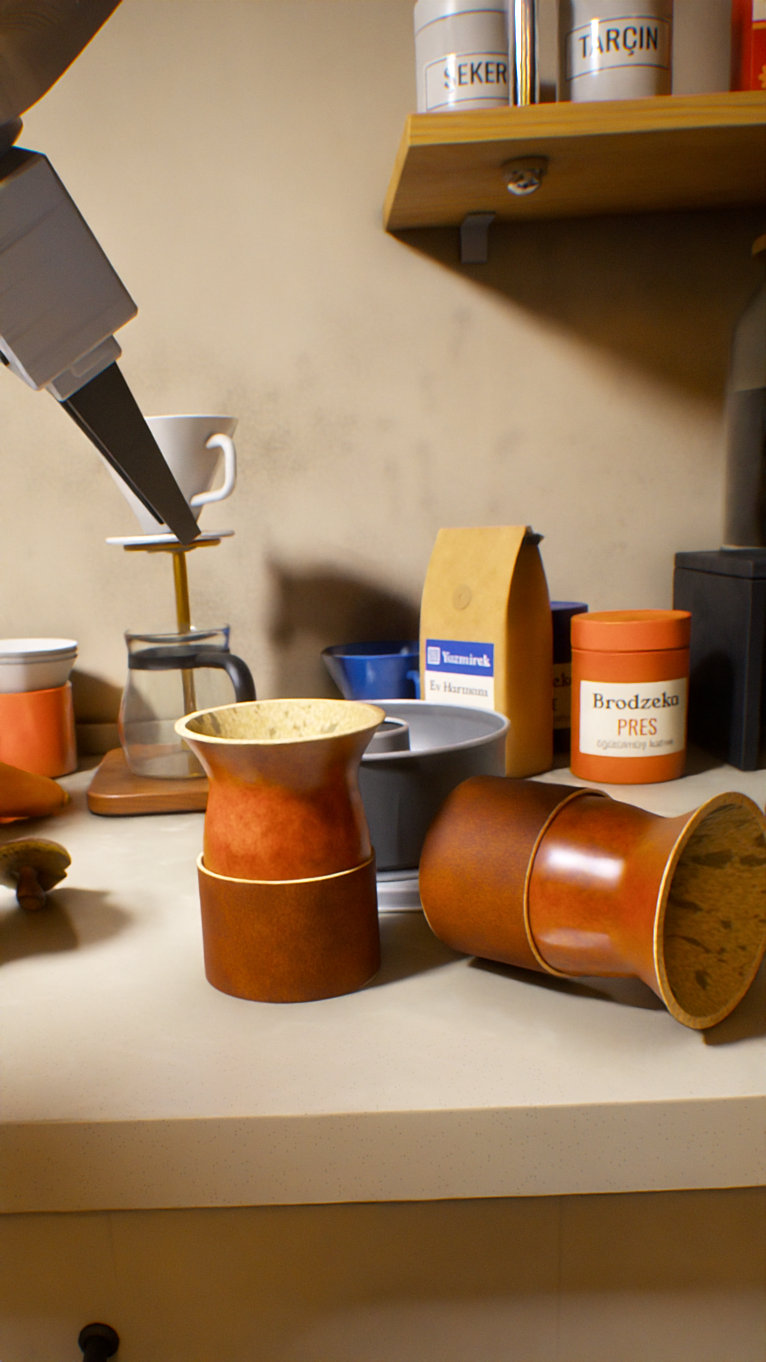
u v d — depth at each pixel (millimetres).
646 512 1072
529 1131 435
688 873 515
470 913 521
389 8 969
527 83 803
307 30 975
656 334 1030
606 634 871
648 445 1056
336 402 1055
